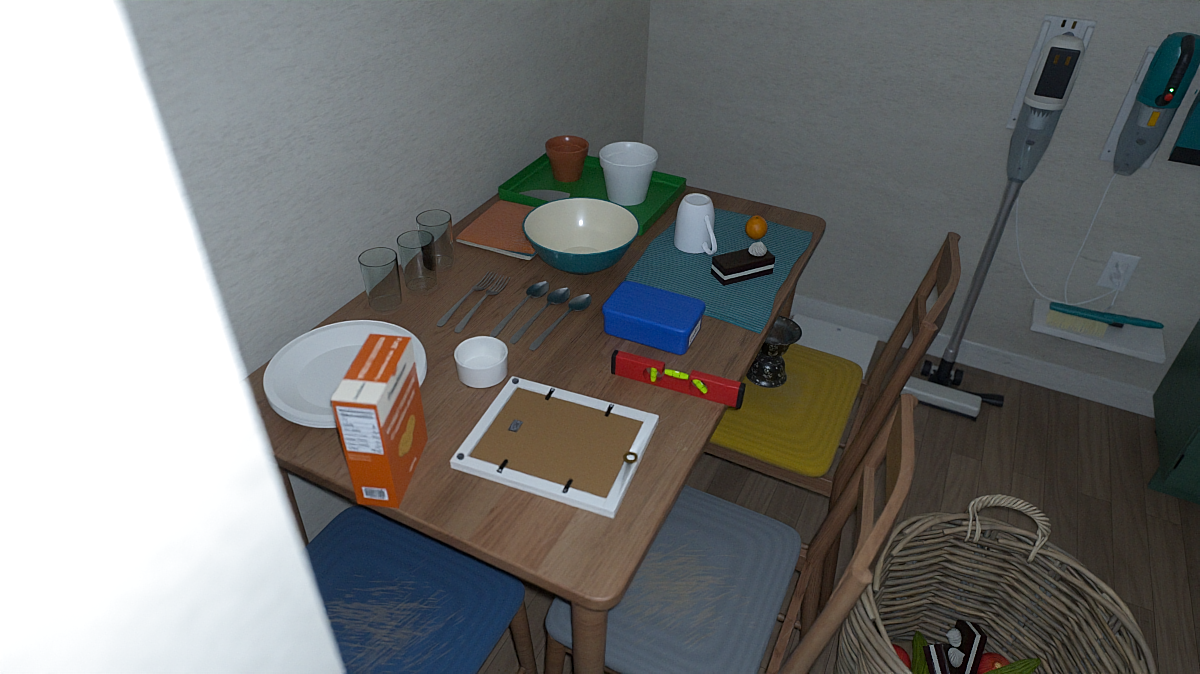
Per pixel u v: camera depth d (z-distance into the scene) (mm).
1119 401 2394
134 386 352
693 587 1335
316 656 549
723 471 2165
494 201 1833
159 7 1014
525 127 1942
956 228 2348
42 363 311
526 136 1959
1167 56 1802
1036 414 2378
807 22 2225
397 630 1259
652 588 1331
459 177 1744
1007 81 2075
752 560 1384
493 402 1245
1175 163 2001
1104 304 2270
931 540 1537
